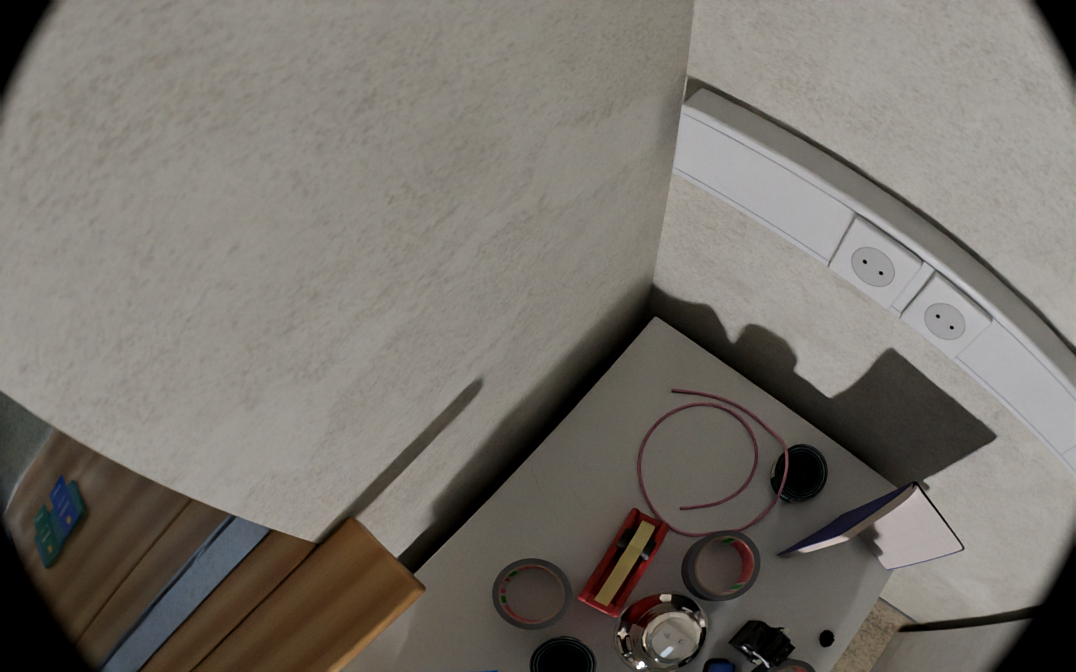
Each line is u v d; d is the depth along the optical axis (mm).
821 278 596
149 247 193
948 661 722
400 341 409
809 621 590
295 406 346
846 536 471
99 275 174
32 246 134
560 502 722
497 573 672
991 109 289
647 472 736
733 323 798
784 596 618
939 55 299
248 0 165
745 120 494
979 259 393
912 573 878
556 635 621
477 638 623
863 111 402
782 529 671
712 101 511
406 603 451
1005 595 627
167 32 143
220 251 231
